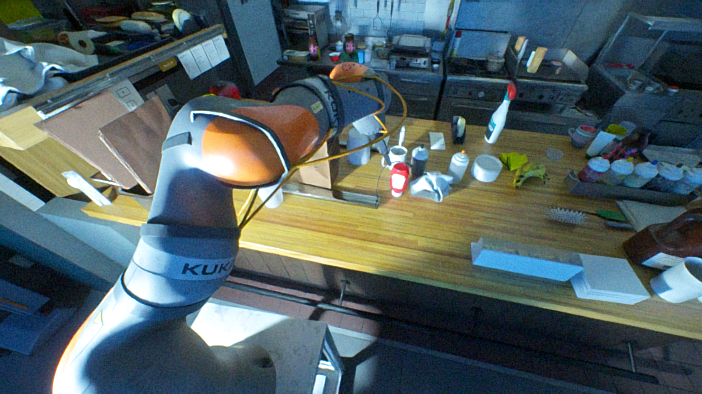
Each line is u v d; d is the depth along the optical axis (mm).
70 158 1241
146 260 339
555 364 1547
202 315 802
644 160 1246
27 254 1444
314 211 998
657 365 1550
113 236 1196
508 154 1226
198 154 350
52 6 3399
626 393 1454
